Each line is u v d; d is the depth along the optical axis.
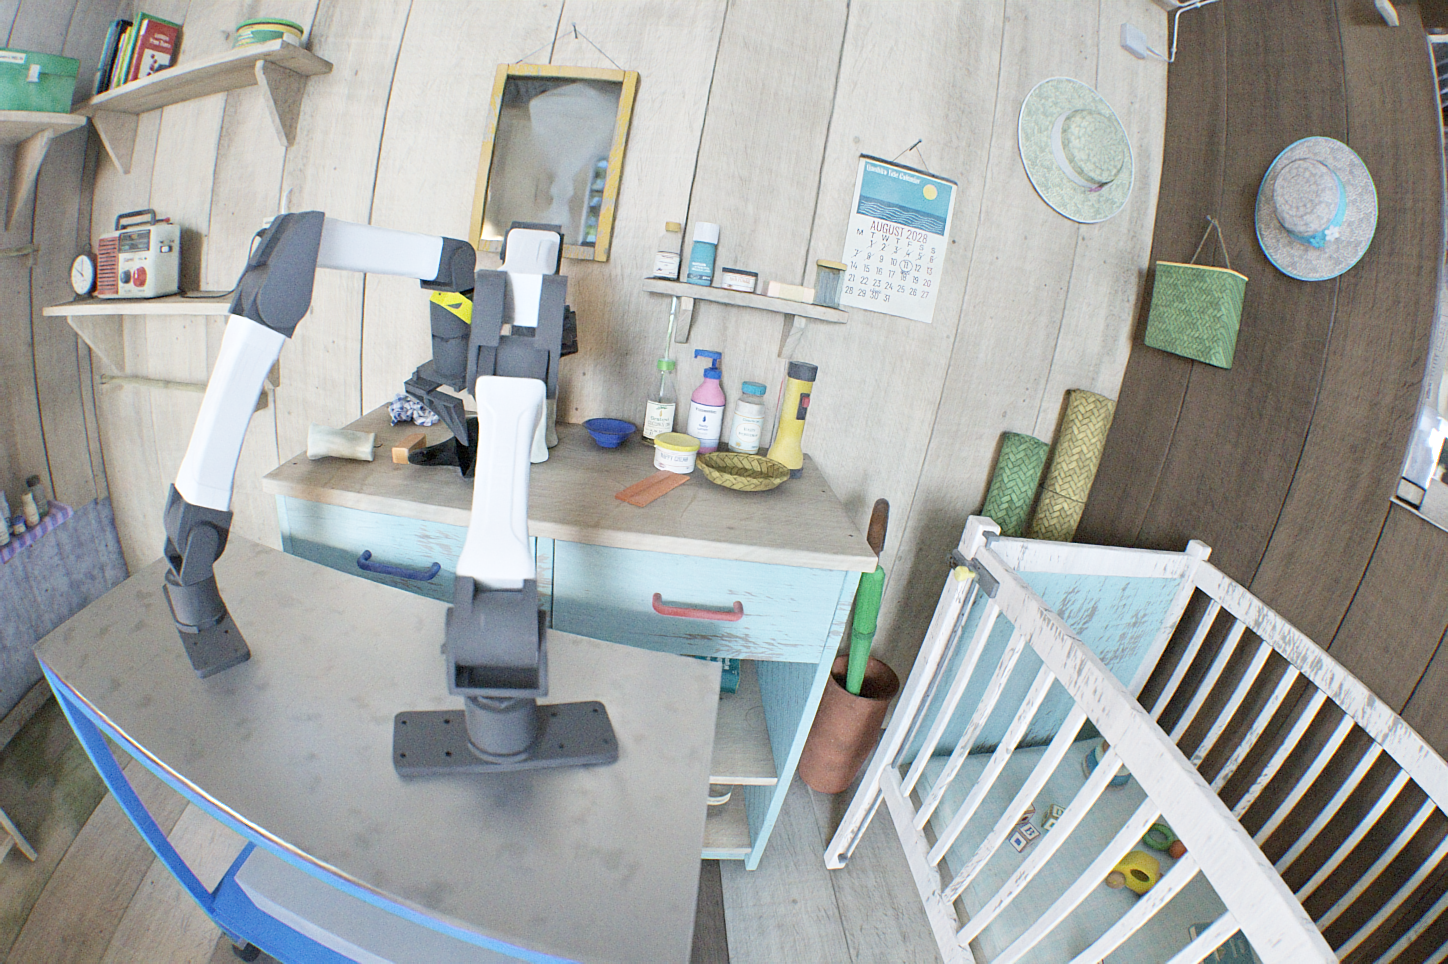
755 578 0.803
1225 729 0.761
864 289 1.106
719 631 0.830
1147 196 1.075
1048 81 0.967
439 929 0.293
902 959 0.869
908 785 0.880
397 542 0.742
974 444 1.266
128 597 0.431
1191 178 0.947
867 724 1.239
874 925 0.956
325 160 0.918
